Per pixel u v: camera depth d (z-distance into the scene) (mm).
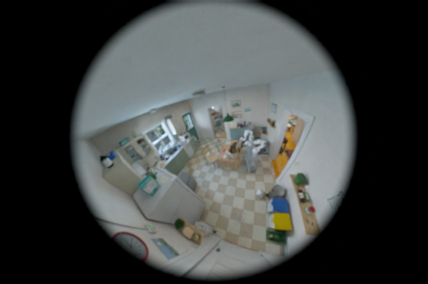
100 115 341
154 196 757
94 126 458
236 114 3610
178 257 277
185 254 336
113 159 861
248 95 2933
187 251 380
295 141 2790
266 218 1192
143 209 605
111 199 382
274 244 739
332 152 443
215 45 195
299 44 151
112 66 108
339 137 373
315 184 598
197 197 1457
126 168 782
